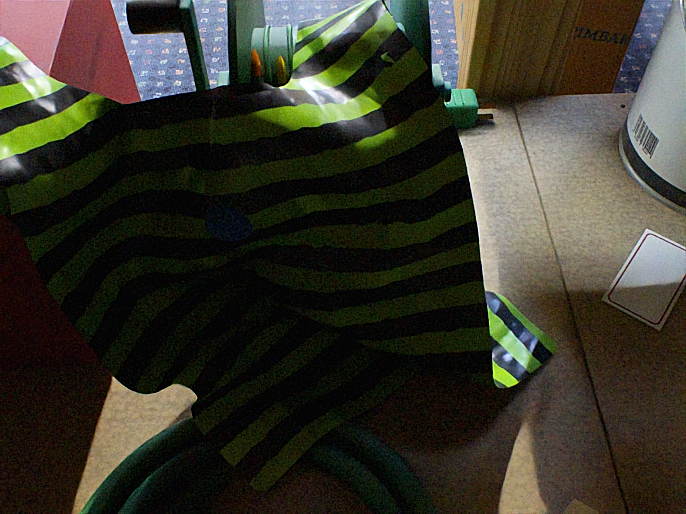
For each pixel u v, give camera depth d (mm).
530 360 472
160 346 442
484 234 553
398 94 367
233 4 364
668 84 517
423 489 417
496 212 567
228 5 364
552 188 582
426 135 365
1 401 470
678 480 432
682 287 518
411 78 365
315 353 478
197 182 405
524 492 429
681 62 498
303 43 415
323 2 1094
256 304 488
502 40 605
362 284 411
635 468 437
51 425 459
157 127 385
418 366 480
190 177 409
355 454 445
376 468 430
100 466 442
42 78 373
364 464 441
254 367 444
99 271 411
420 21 365
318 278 418
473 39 604
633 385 472
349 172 364
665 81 520
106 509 413
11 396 472
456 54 1010
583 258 538
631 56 1003
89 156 362
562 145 614
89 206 379
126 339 422
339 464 425
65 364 483
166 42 1035
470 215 396
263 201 382
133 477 425
